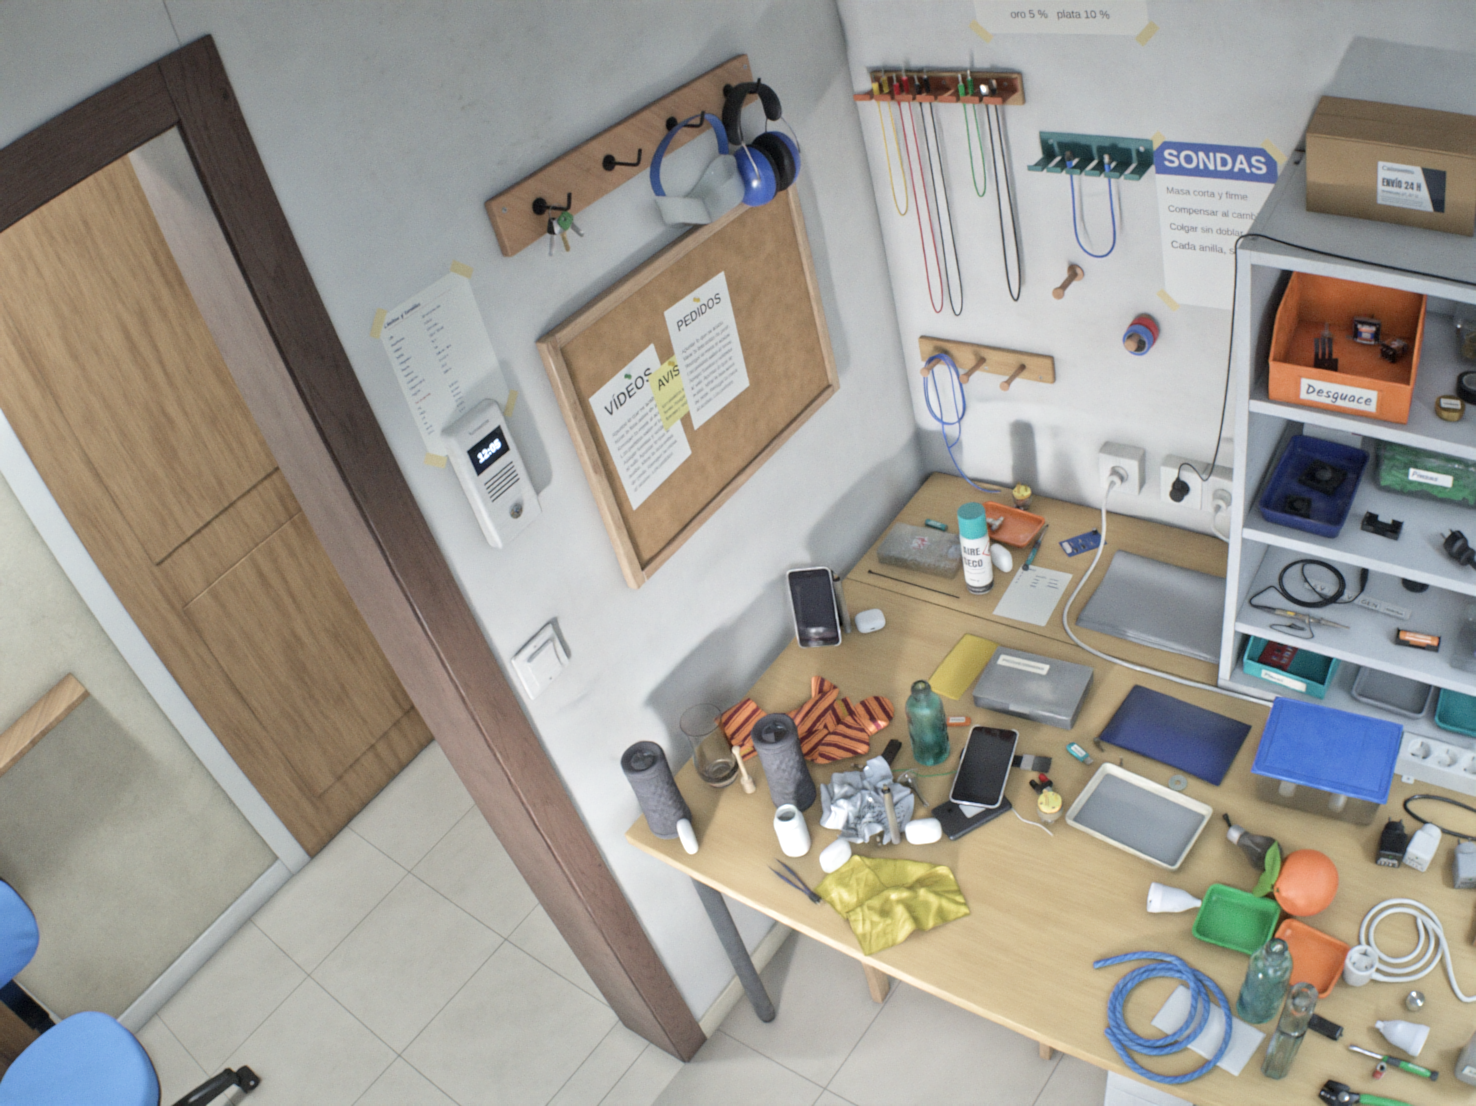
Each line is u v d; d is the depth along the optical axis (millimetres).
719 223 1700
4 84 855
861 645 2064
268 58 1081
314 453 1303
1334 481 1560
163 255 2239
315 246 1194
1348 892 1405
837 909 1630
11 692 2168
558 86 1413
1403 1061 1176
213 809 2675
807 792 1780
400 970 2587
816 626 2071
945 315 2144
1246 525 1555
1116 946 1460
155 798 2527
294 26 1093
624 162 1475
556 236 1477
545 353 1492
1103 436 2086
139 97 970
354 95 1180
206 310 1254
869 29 1832
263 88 1087
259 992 2600
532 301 1472
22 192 898
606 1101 2203
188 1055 2464
